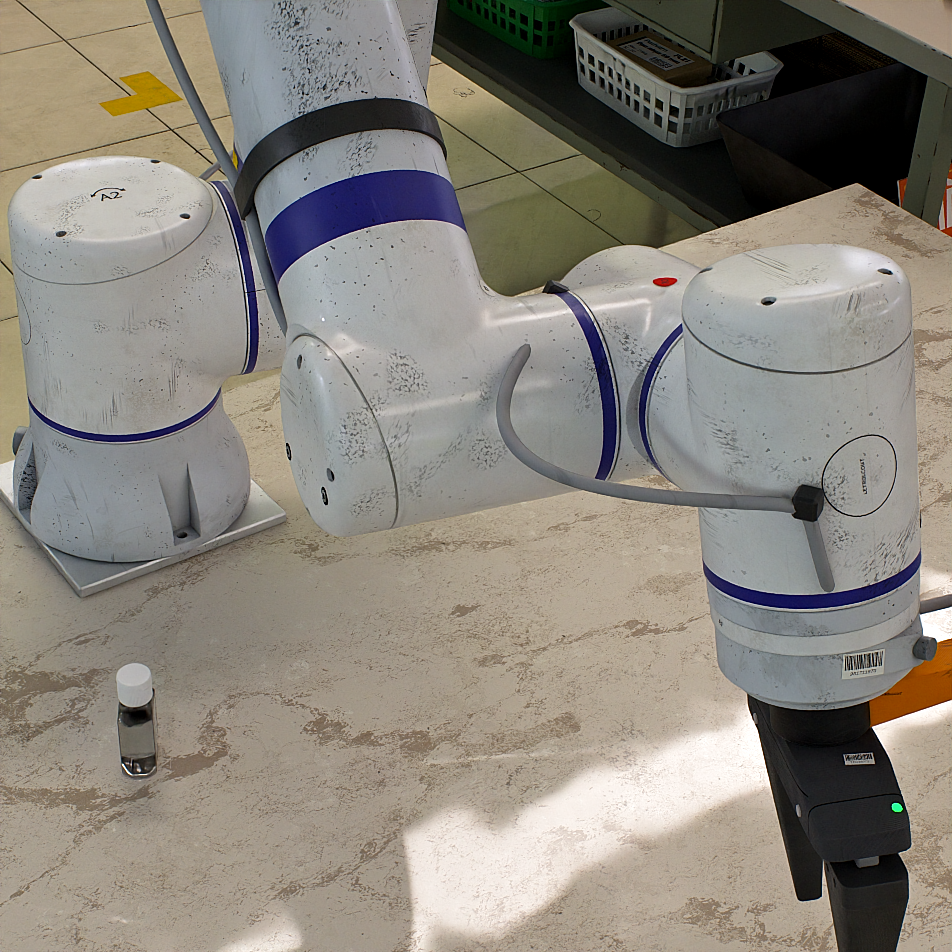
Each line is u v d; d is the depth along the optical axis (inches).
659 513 64.71
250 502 63.52
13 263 57.09
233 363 58.95
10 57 158.42
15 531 62.40
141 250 55.14
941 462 67.87
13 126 148.16
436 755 54.87
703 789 54.23
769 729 36.25
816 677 33.33
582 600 60.80
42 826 52.01
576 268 39.07
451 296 34.93
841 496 31.85
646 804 53.66
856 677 33.34
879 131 106.78
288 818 52.64
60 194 57.08
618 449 35.65
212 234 57.13
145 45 161.53
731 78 111.58
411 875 51.16
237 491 62.21
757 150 97.67
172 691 56.56
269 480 65.27
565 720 56.28
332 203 35.13
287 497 64.53
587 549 62.94
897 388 31.74
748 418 31.66
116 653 57.81
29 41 161.15
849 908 33.20
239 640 58.53
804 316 30.71
